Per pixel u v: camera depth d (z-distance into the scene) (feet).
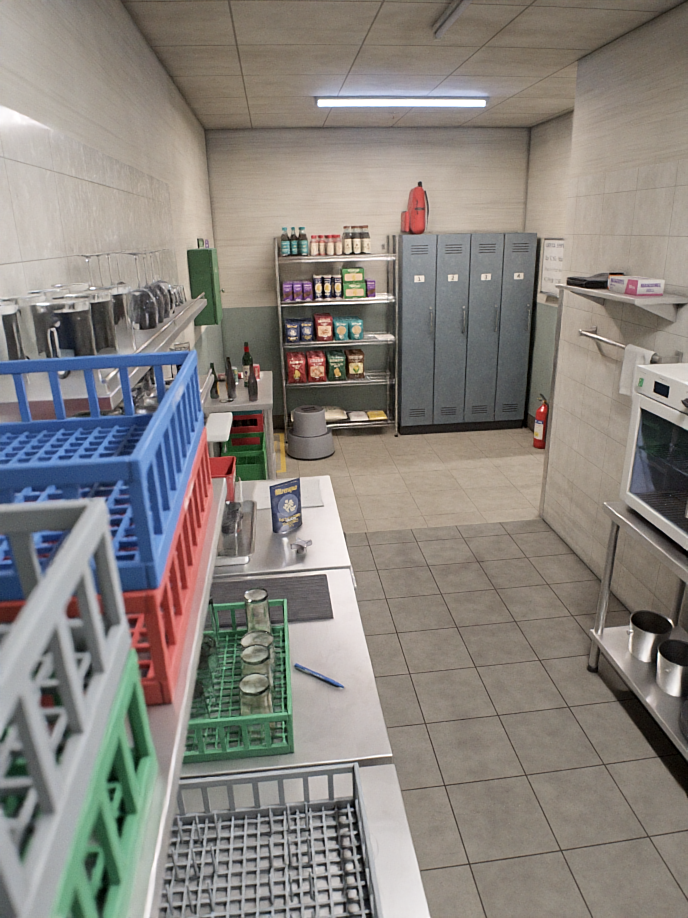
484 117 16.017
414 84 12.219
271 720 3.800
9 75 3.974
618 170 9.572
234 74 11.059
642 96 8.772
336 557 6.291
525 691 8.429
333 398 19.896
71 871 0.799
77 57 5.491
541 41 9.415
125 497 1.864
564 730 7.735
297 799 3.586
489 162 17.917
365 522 13.499
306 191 17.648
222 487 2.846
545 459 13.104
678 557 6.601
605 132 9.850
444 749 7.516
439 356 18.267
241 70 10.801
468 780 7.069
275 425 19.991
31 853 0.730
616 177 9.646
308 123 16.396
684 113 7.897
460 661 9.070
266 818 3.433
